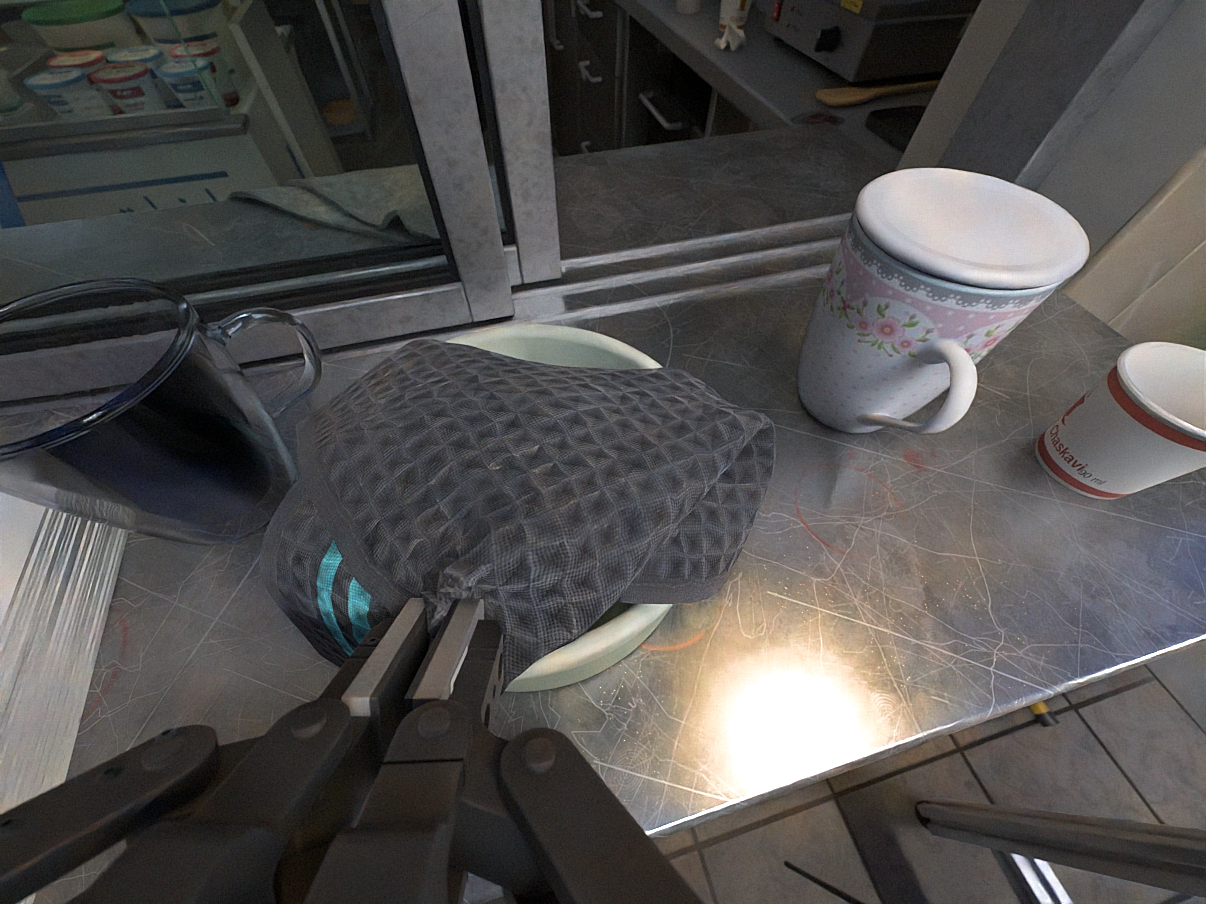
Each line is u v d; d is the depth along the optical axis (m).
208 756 0.069
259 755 0.069
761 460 0.171
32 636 0.176
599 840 0.059
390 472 0.139
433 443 0.143
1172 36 0.262
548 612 0.119
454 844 0.071
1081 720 1.016
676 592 0.147
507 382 0.169
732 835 0.908
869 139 0.647
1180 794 0.939
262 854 0.057
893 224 0.182
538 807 0.063
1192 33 0.255
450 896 0.069
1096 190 0.308
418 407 0.158
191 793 0.067
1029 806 0.929
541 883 0.068
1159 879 0.527
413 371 0.188
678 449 0.145
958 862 0.881
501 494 0.126
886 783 0.952
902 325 0.189
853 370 0.219
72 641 0.189
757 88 0.760
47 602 0.185
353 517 0.134
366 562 0.127
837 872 0.875
